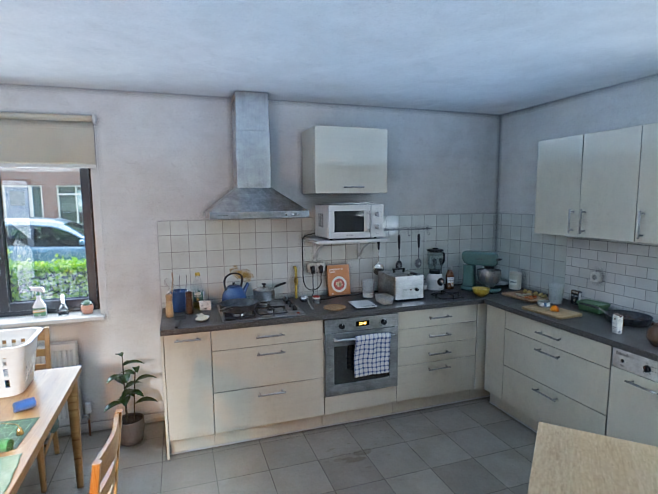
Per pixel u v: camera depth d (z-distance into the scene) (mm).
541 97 3449
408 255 4016
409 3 1761
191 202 3365
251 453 3011
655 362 2330
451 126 4023
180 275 3390
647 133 2545
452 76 2833
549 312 3081
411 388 3495
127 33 2047
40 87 2968
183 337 2880
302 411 3212
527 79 2917
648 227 2566
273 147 3521
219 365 2977
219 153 3392
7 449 1704
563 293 3577
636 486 944
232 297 3269
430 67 2634
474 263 3884
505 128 4126
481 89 3181
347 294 3806
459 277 4222
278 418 3157
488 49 2318
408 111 3867
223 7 1781
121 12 1816
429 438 3178
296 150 3584
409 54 2391
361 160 3389
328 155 3299
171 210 3325
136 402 3170
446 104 3688
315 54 2378
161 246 3323
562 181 3126
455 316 3555
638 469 1003
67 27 1965
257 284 3593
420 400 3613
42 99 2979
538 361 3104
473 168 4148
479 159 4159
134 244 3267
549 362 3011
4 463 1651
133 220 3247
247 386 3057
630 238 2672
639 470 1000
